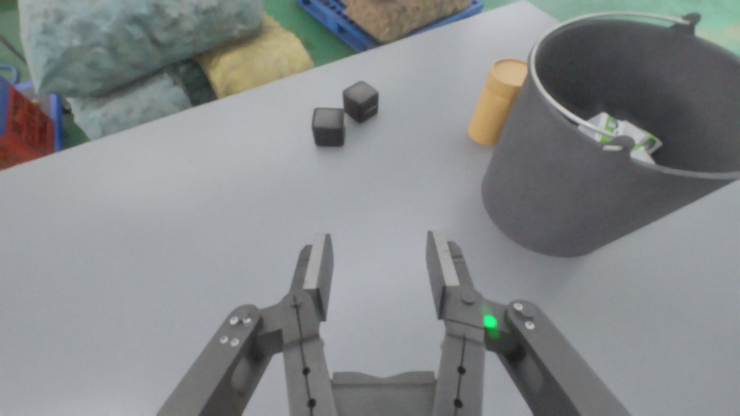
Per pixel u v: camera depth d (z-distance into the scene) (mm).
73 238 579
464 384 83
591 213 408
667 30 436
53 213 608
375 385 90
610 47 476
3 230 590
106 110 1118
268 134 709
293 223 589
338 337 484
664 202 359
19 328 498
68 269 548
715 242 556
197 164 666
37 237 582
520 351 109
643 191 347
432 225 582
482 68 820
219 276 537
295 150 683
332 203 611
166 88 1193
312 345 94
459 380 83
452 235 571
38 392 452
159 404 442
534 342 96
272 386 451
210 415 90
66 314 508
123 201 620
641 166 314
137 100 1144
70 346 483
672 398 436
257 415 433
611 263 539
